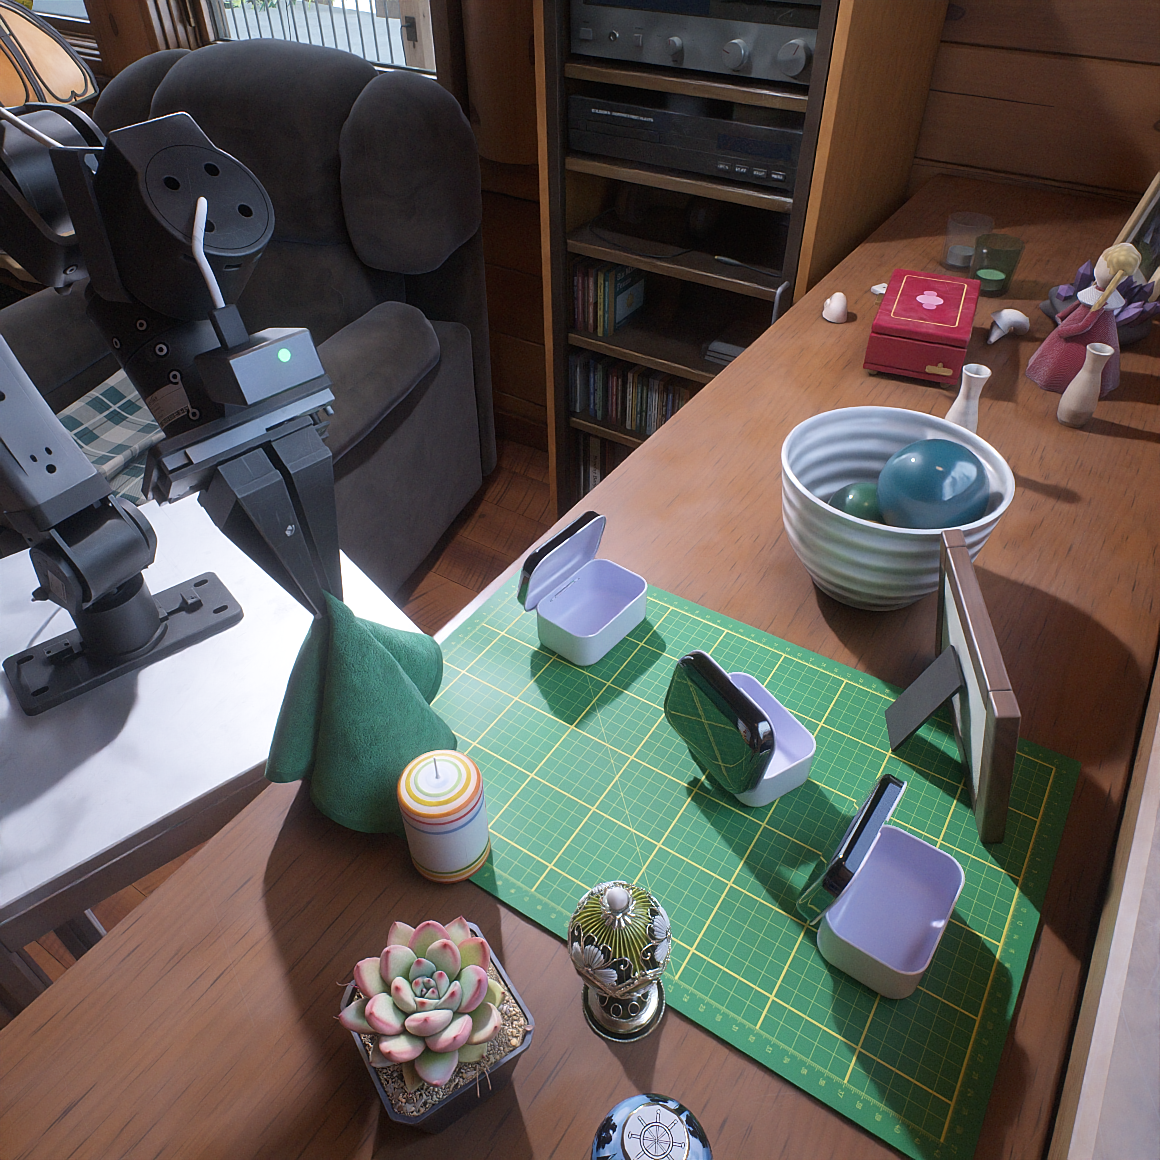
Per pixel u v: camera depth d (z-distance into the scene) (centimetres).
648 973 42.0
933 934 52.3
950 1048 47.7
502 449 260.1
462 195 186.2
